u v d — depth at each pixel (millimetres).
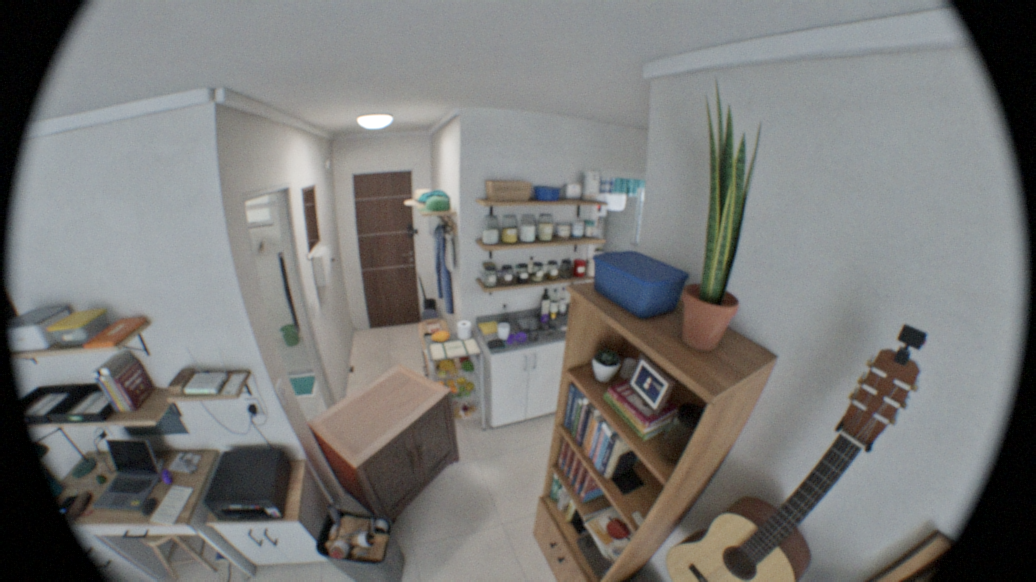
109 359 764
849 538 357
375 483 1432
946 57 201
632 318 798
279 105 1260
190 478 955
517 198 2114
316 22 524
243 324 1091
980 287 213
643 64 846
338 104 1509
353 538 1147
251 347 1134
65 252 616
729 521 559
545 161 2319
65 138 512
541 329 2496
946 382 254
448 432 2031
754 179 629
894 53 269
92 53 292
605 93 1376
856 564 326
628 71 976
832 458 366
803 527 465
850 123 382
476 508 1833
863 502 352
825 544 402
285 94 1086
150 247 812
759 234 640
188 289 938
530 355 2357
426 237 3962
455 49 847
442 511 1783
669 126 860
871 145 354
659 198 958
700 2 425
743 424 665
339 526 1202
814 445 486
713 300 628
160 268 855
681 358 620
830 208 460
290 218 1829
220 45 486
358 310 3923
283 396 1307
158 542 765
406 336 3963
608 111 1865
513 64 1019
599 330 1109
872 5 241
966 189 220
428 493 1912
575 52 849
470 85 1353
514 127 2144
